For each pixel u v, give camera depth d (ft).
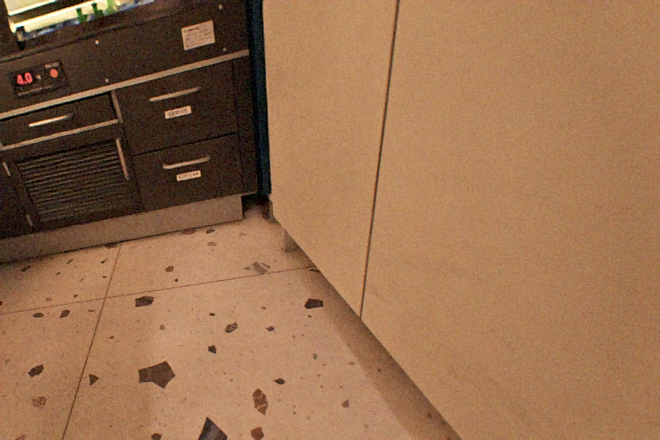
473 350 0.784
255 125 2.769
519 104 0.582
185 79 2.520
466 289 0.772
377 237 1.107
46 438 1.529
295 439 1.275
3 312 2.681
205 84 2.530
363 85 1.033
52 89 2.609
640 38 0.422
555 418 0.618
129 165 2.880
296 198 1.856
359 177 1.153
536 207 0.584
